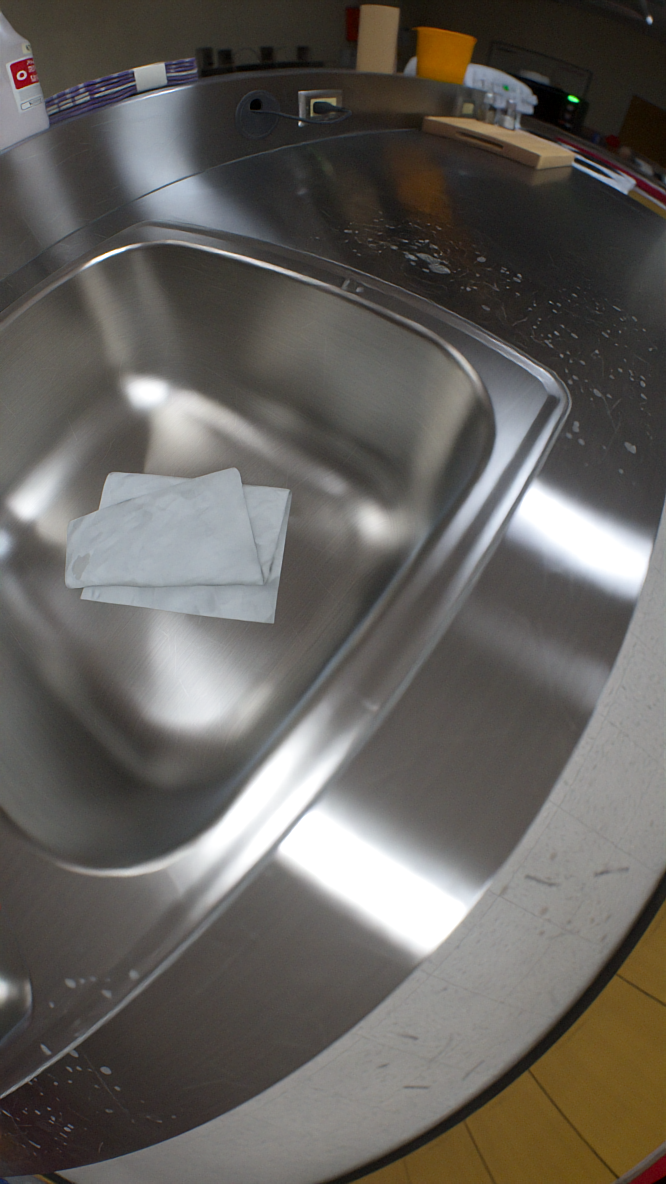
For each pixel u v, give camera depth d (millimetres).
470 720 161
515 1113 393
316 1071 658
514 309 252
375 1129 528
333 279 249
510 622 175
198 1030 109
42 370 317
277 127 362
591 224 367
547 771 154
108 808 210
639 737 1011
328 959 127
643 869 865
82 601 365
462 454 245
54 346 311
